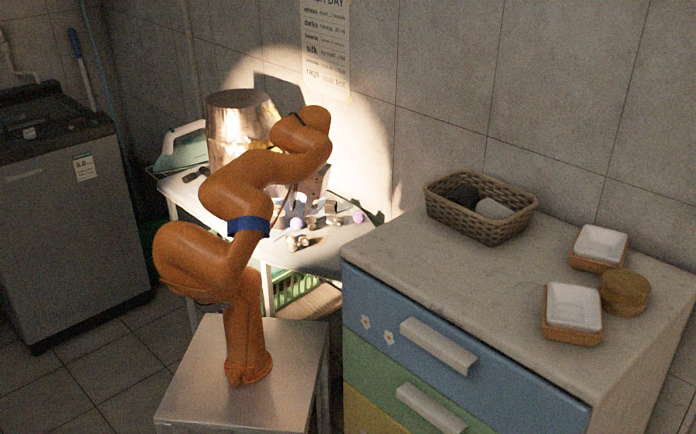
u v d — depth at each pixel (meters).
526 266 1.201
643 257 1.225
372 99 1.676
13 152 2.111
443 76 1.463
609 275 1.091
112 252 2.549
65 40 2.701
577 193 1.315
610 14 1.121
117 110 2.998
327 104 1.829
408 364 1.239
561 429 0.987
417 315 1.154
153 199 3.194
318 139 1.264
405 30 1.496
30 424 2.204
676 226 1.181
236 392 1.467
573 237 1.291
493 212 1.279
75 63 2.770
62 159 2.246
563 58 1.221
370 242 1.279
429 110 1.538
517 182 1.421
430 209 1.343
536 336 1.025
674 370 1.304
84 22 2.728
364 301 1.270
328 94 1.805
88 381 2.383
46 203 2.269
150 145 2.949
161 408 1.426
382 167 1.753
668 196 1.171
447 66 1.443
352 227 1.768
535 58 1.267
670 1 1.040
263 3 1.872
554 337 1.004
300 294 2.067
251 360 1.476
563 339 1.001
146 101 2.788
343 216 1.823
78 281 2.490
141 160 3.109
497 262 1.213
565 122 1.272
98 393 2.329
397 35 1.521
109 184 2.417
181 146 2.134
